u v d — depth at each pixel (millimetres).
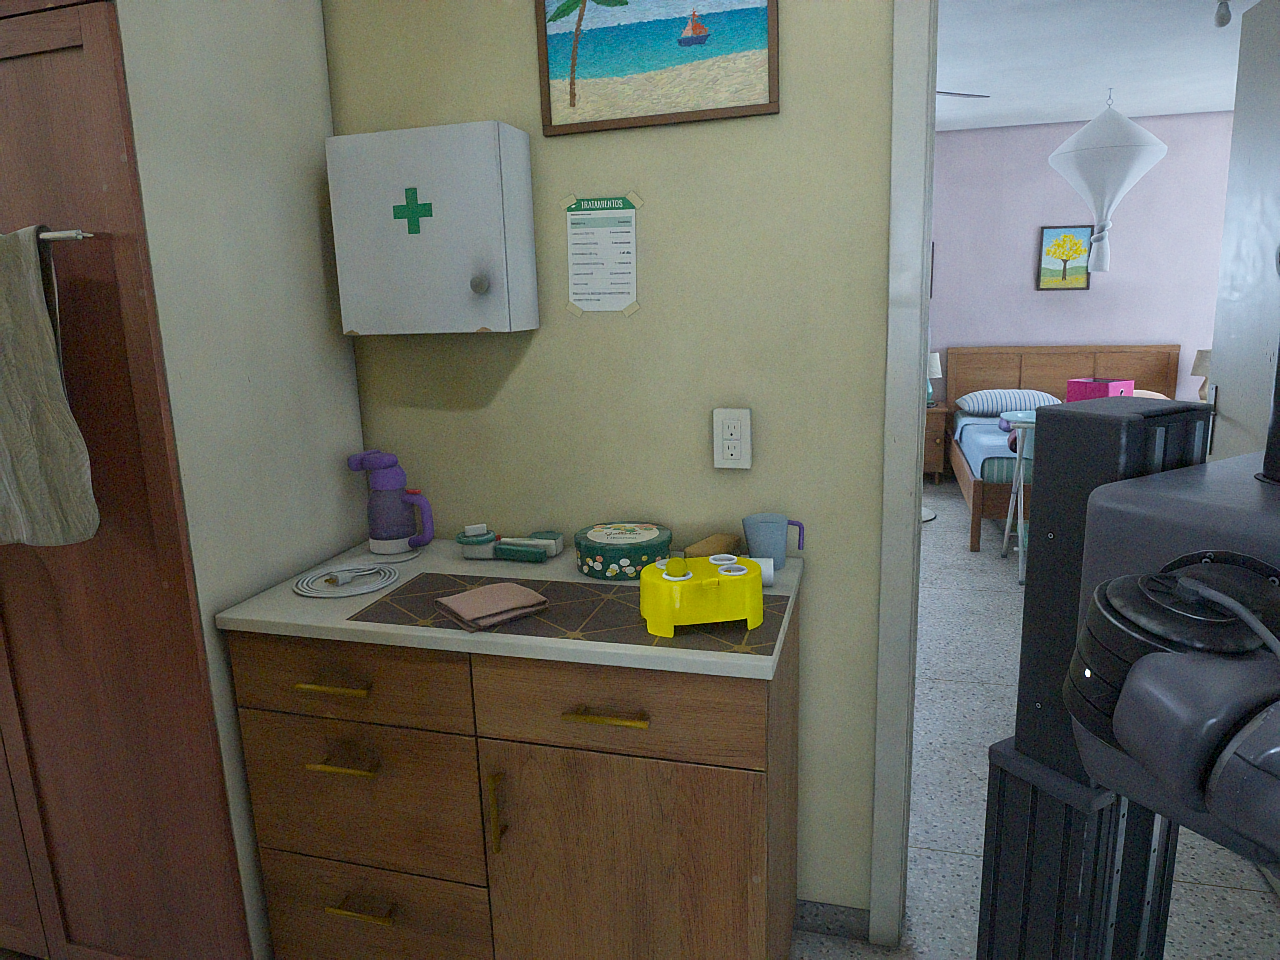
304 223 1691
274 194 1604
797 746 1749
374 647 1401
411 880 1483
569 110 1625
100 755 1584
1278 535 542
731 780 1270
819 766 1769
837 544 1663
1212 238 5577
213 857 1544
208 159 1443
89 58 1270
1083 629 551
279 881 1572
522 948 1446
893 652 1664
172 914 1620
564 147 1651
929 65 1445
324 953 1579
